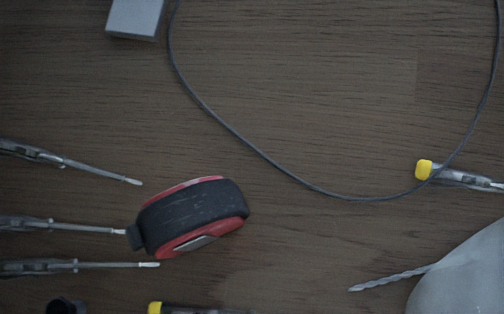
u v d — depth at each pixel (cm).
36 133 42.7
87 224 42.1
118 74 43.1
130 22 42.0
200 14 43.6
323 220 42.2
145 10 42.1
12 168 42.5
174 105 42.9
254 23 43.5
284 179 42.5
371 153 42.7
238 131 42.8
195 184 35.8
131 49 43.3
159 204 35.3
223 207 36.5
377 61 43.3
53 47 43.3
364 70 43.2
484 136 42.8
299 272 41.9
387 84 43.1
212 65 43.2
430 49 43.4
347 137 42.7
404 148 42.7
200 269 41.9
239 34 43.4
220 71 43.2
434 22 43.6
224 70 43.2
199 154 42.6
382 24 43.5
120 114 42.9
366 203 42.3
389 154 42.7
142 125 42.8
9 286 41.7
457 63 43.3
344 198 42.1
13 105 42.9
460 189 42.5
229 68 43.2
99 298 41.6
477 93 43.1
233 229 40.9
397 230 42.2
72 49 43.3
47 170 42.5
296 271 41.9
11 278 41.3
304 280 41.8
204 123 42.8
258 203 42.3
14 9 43.6
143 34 42.0
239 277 41.8
